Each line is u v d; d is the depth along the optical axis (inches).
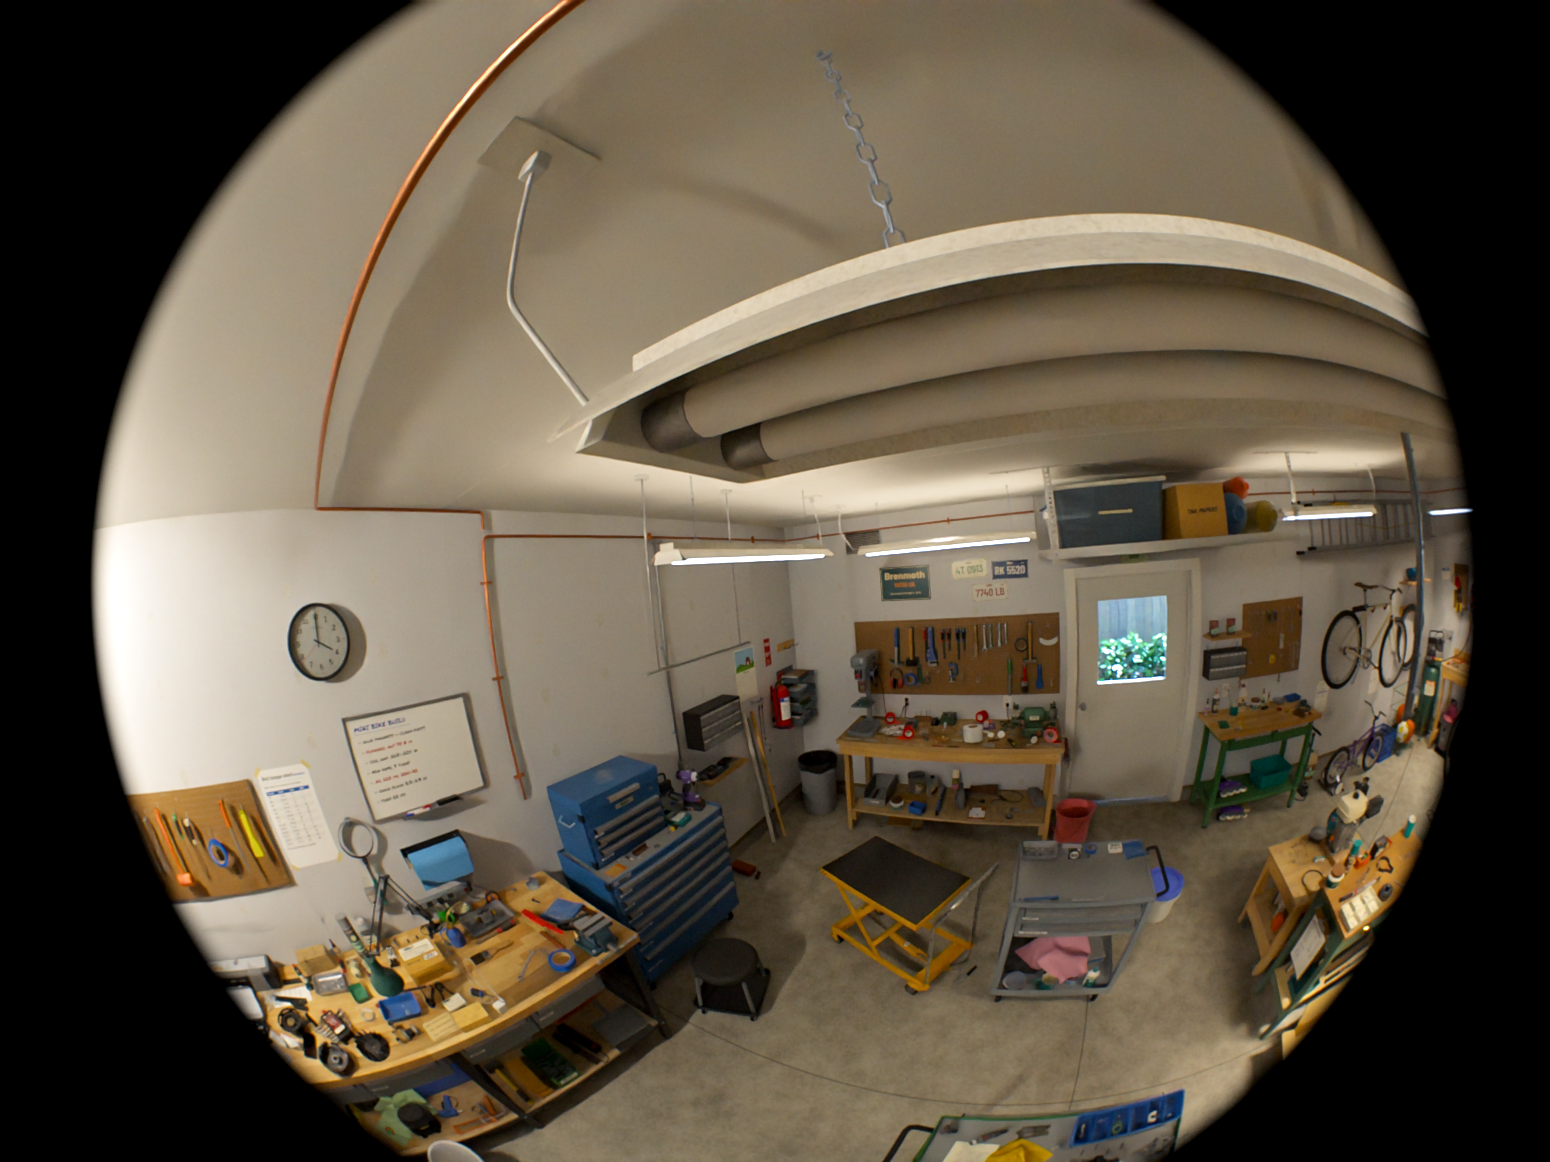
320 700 38.78
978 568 133.34
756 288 22.41
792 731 162.10
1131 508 72.71
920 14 4.14
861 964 74.27
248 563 28.56
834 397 6.33
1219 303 2.89
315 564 40.19
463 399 28.25
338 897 29.97
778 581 161.20
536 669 76.62
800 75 7.81
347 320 12.36
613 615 95.14
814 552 87.56
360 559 47.61
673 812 89.28
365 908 33.79
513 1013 30.44
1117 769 113.48
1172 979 35.71
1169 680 104.80
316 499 34.93
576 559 87.28
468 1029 23.72
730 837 123.23
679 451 8.69
